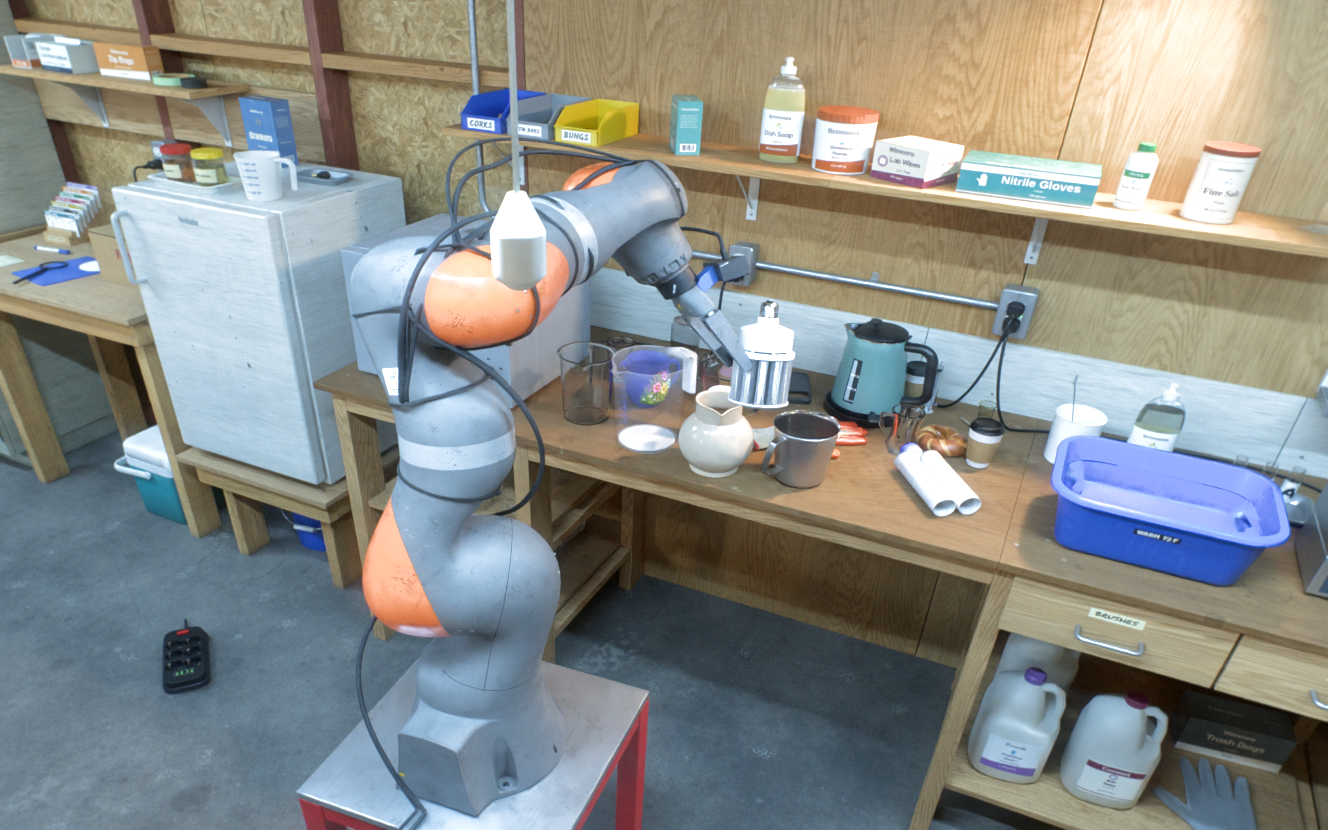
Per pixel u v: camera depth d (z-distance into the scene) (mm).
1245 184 1592
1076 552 1612
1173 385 1760
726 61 1974
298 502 2534
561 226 1116
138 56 2502
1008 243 1924
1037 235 1829
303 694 2351
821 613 2643
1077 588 1541
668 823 2056
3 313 2866
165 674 2339
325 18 2370
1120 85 1702
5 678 2353
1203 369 1890
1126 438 2005
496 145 2193
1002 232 1918
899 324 2099
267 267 2098
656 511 2707
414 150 2527
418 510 1086
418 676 1267
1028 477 1837
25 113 2884
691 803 2107
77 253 2844
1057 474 1592
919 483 1738
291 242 2114
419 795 1281
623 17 2017
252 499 2795
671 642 2590
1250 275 1770
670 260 1329
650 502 2699
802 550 2556
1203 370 1891
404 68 2308
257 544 2869
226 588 2709
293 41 2511
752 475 1798
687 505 2646
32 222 2996
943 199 1731
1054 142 1794
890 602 2521
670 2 1960
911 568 2437
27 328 3073
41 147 2955
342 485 2519
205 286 2219
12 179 2904
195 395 2456
